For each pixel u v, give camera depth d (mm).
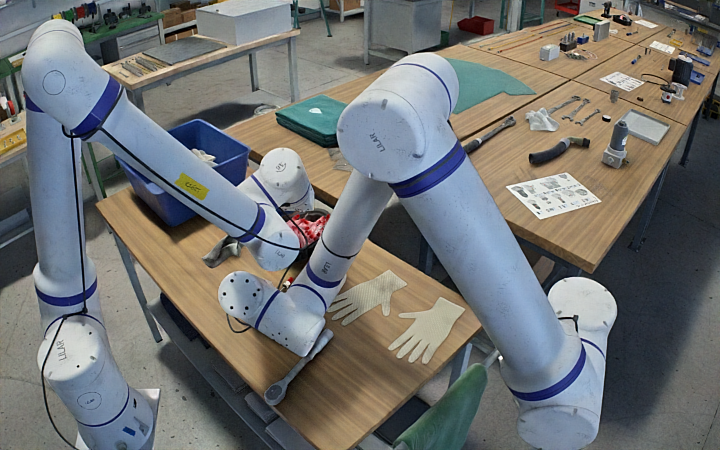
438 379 2104
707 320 2280
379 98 606
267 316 1036
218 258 1512
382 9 4802
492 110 2293
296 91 3928
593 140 2080
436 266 2696
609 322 918
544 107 2349
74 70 633
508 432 1870
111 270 2640
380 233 2926
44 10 4120
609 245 1496
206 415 1930
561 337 786
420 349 1242
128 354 2165
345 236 991
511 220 1600
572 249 1479
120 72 3035
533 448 1799
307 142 2022
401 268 1494
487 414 1948
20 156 2250
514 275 723
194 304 1365
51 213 837
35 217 843
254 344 1256
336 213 983
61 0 4218
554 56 3005
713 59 3566
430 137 645
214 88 4812
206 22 3503
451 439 1233
